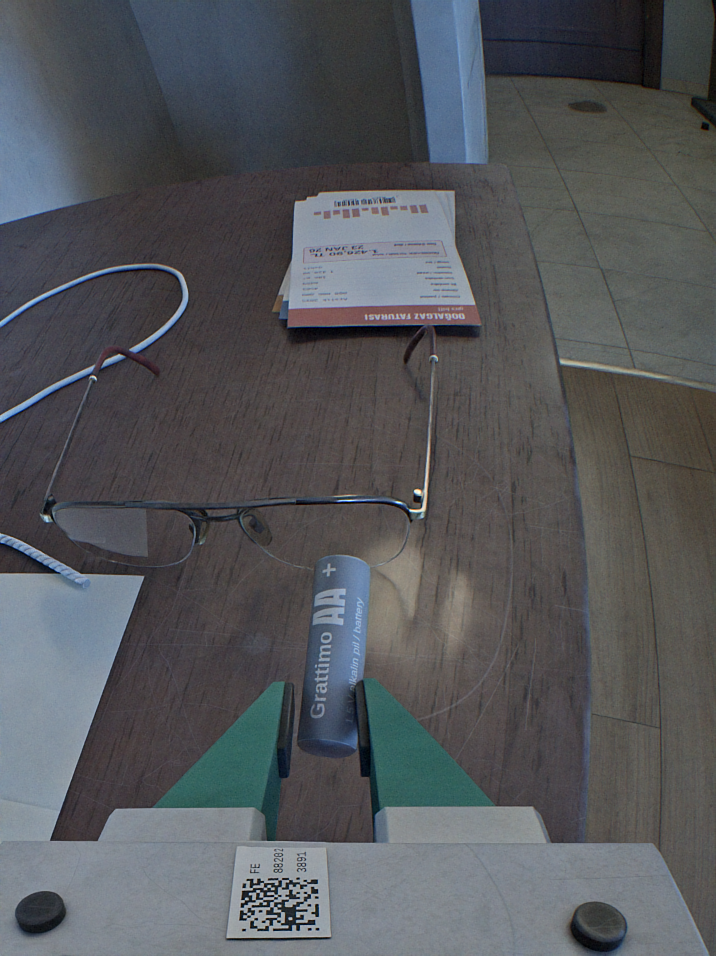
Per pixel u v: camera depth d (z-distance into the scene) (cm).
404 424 24.4
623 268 111.0
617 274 111.0
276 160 88.1
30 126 57.7
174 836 9.9
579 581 19.3
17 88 53.4
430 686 20.3
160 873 8.3
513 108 160.5
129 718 24.0
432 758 10.8
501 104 164.5
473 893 6.7
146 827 10.2
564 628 19.0
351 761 20.4
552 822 17.4
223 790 11.3
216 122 83.9
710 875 71.1
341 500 18.7
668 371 97.4
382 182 33.0
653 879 6.0
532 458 21.6
